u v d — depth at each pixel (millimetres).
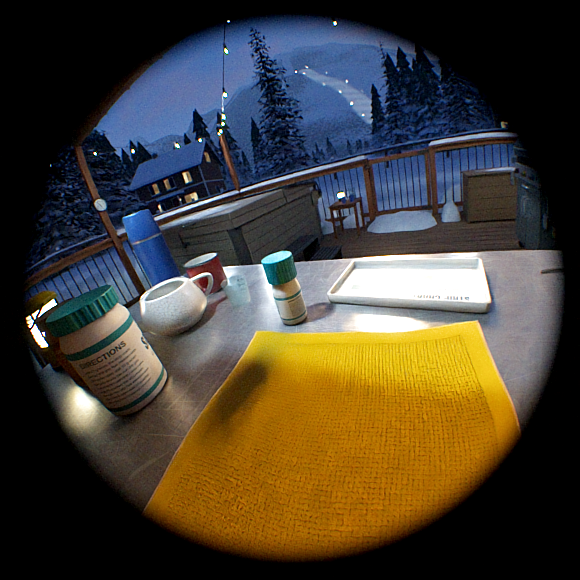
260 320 409
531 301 267
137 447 231
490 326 256
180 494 176
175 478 189
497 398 177
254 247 2442
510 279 320
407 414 195
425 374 225
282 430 214
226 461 198
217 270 572
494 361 215
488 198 2731
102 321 248
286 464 184
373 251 2970
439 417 184
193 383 308
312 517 145
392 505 138
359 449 181
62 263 2517
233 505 162
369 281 422
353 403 220
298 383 260
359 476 162
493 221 2852
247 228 2349
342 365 267
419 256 468
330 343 302
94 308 238
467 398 189
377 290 388
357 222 3584
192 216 3058
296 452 192
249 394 263
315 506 151
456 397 194
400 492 144
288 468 181
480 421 168
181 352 382
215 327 428
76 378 346
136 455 222
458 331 260
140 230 566
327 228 4256
